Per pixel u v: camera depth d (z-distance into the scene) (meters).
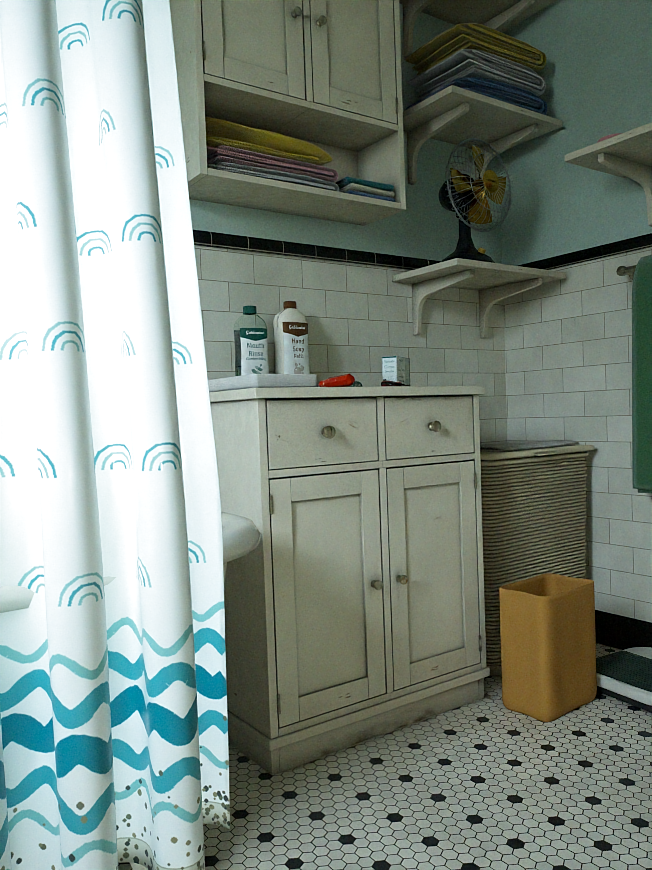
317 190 1.826
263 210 1.955
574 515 2.166
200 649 1.037
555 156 2.303
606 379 2.192
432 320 2.314
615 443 2.177
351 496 1.603
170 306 1.034
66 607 0.797
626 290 2.124
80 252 0.955
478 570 1.827
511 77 2.132
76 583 0.799
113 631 0.944
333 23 1.862
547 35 2.306
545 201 2.343
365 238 2.156
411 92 2.258
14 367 0.877
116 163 0.899
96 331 0.951
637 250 2.090
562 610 1.716
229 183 1.720
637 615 2.145
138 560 0.913
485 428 2.458
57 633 0.800
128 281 0.890
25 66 0.829
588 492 2.262
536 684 1.703
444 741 1.616
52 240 0.817
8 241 0.886
